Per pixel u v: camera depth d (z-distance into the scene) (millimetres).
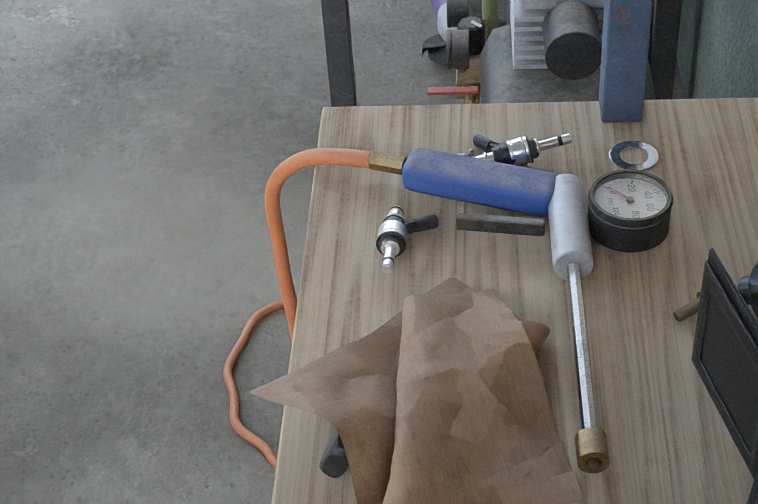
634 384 799
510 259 888
